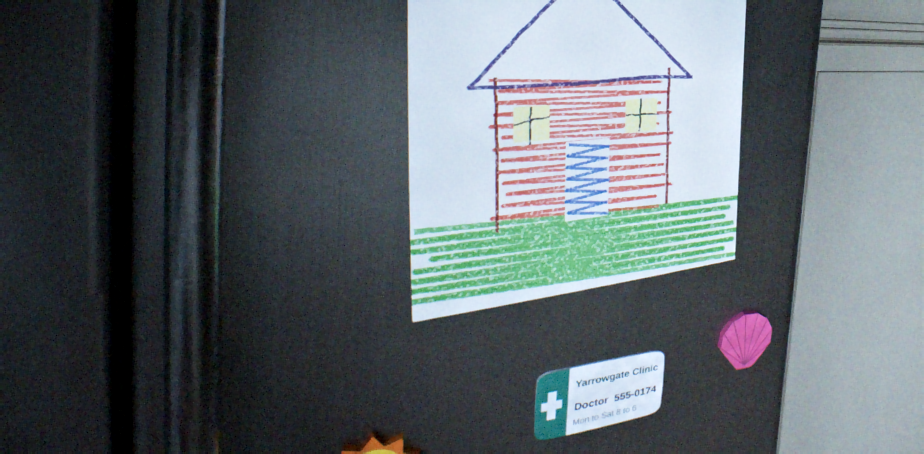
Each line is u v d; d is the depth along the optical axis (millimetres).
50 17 281
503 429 397
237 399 328
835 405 763
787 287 491
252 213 325
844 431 775
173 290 263
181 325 264
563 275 406
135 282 305
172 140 259
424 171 362
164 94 304
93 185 293
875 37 743
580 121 403
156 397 311
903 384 815
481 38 371
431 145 363
